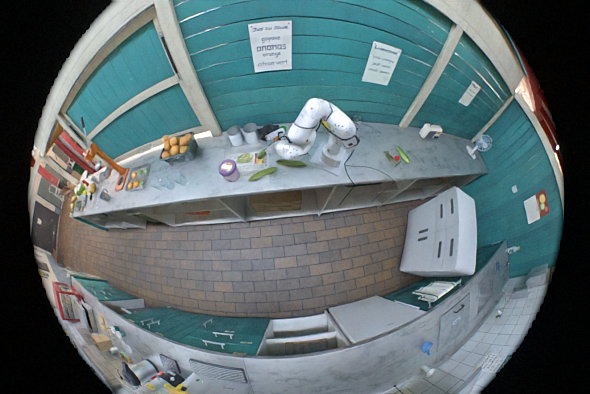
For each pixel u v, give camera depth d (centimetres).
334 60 67.4
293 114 105.4
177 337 63.1
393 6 28.4
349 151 104.3
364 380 46.5
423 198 185.9
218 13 32.9
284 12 39.6
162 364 40.1
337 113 54.1
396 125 119.6
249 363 53.6
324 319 127.1
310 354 59.2
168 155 89.6
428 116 104.4
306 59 66.6
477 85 52.5
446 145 116.7
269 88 82.6
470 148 117.4
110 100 44.1
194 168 97.5
